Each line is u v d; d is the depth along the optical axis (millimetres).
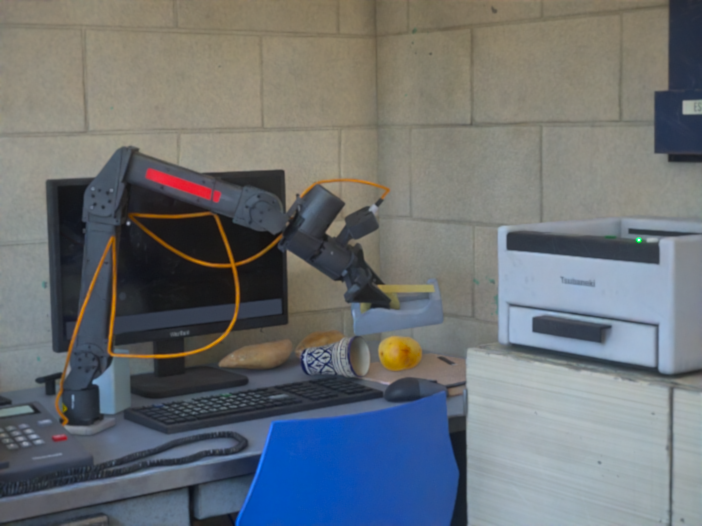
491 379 2146
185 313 2518
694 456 1826
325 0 2913
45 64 2538
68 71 2567
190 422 2156
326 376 2593
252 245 2598
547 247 2057
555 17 2557
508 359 2111
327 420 1949
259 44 2824
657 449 1878
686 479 1840
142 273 2459
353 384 2407
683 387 1843
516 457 2113
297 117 2892
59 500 1815
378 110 3013
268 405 2249
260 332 2875
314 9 2898
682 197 2341
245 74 2805
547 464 2058
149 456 1988
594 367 1995
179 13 2702
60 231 2355
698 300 1903
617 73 2439
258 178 2595
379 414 1997
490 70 2709
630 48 2410
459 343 2850
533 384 2069
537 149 2618
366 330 2216
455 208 2827
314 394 2333
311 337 2776
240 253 2583
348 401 2337
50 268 2362
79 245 2379
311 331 2955
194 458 1949
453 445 2775
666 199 2370
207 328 2551
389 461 2036
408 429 2049
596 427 1969
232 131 2800
